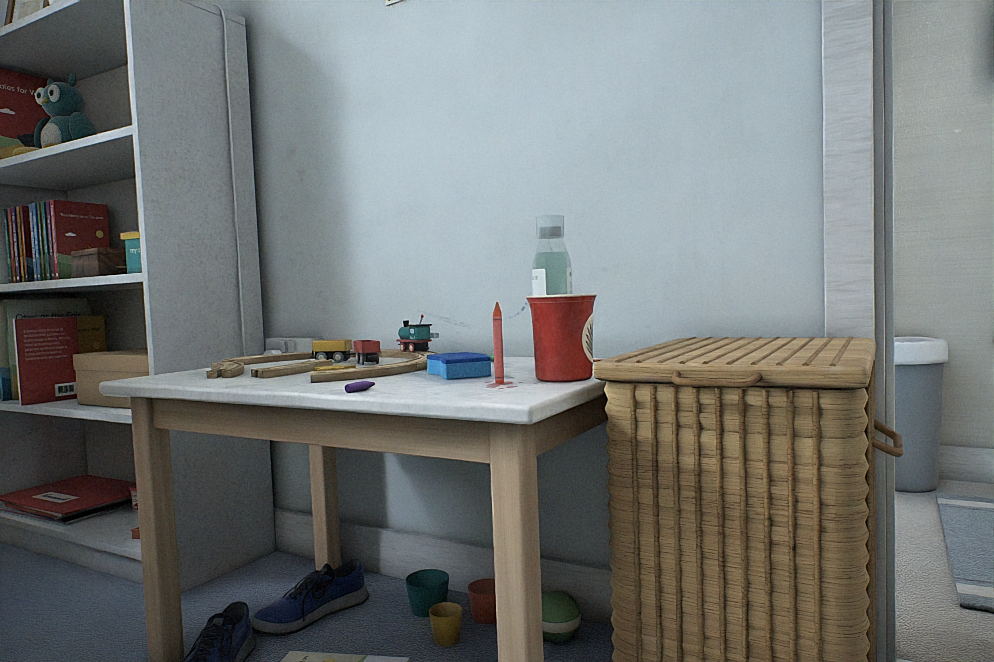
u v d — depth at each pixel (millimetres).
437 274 1307
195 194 1385
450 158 1274
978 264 1863
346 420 851
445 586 1227
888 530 988
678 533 718
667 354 793
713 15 1023
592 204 1140
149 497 1051
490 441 735
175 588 1084
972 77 1841
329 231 1437
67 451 1874
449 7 1252
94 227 1699
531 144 1189
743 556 685
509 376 919
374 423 828
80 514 1620
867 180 926
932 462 1805
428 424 788
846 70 929
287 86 1468
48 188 1827
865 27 915
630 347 1125
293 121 1466
